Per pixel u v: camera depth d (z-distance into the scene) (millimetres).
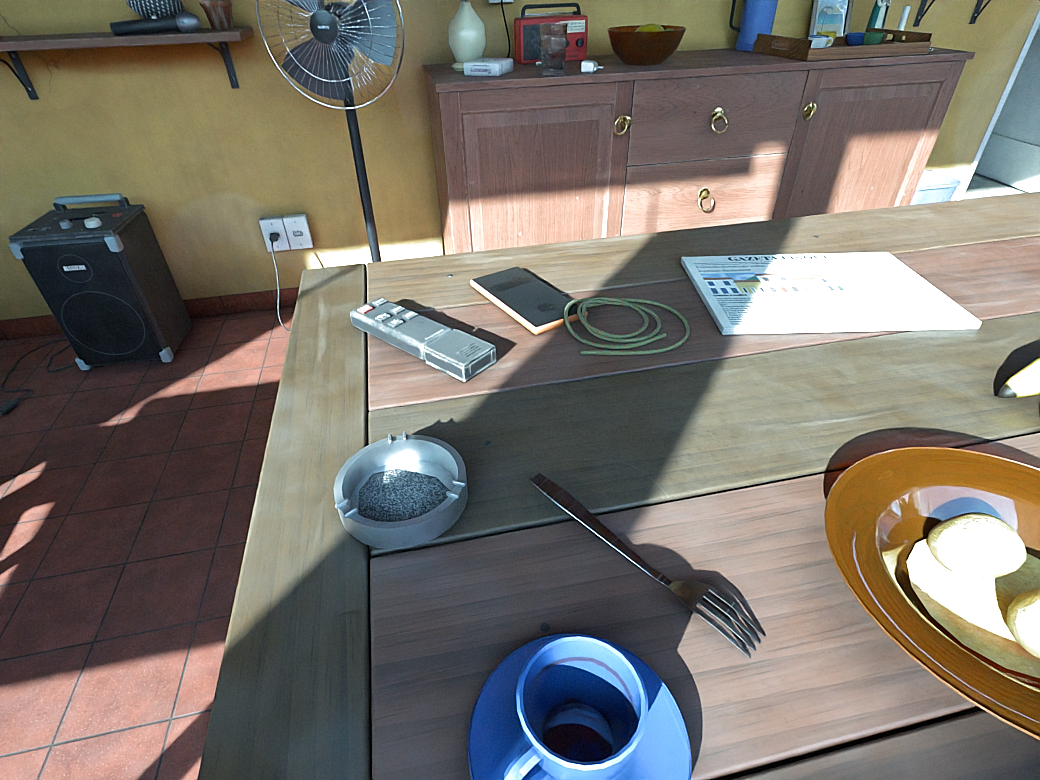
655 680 320
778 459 479
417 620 368
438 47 1933
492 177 1792
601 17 1986
